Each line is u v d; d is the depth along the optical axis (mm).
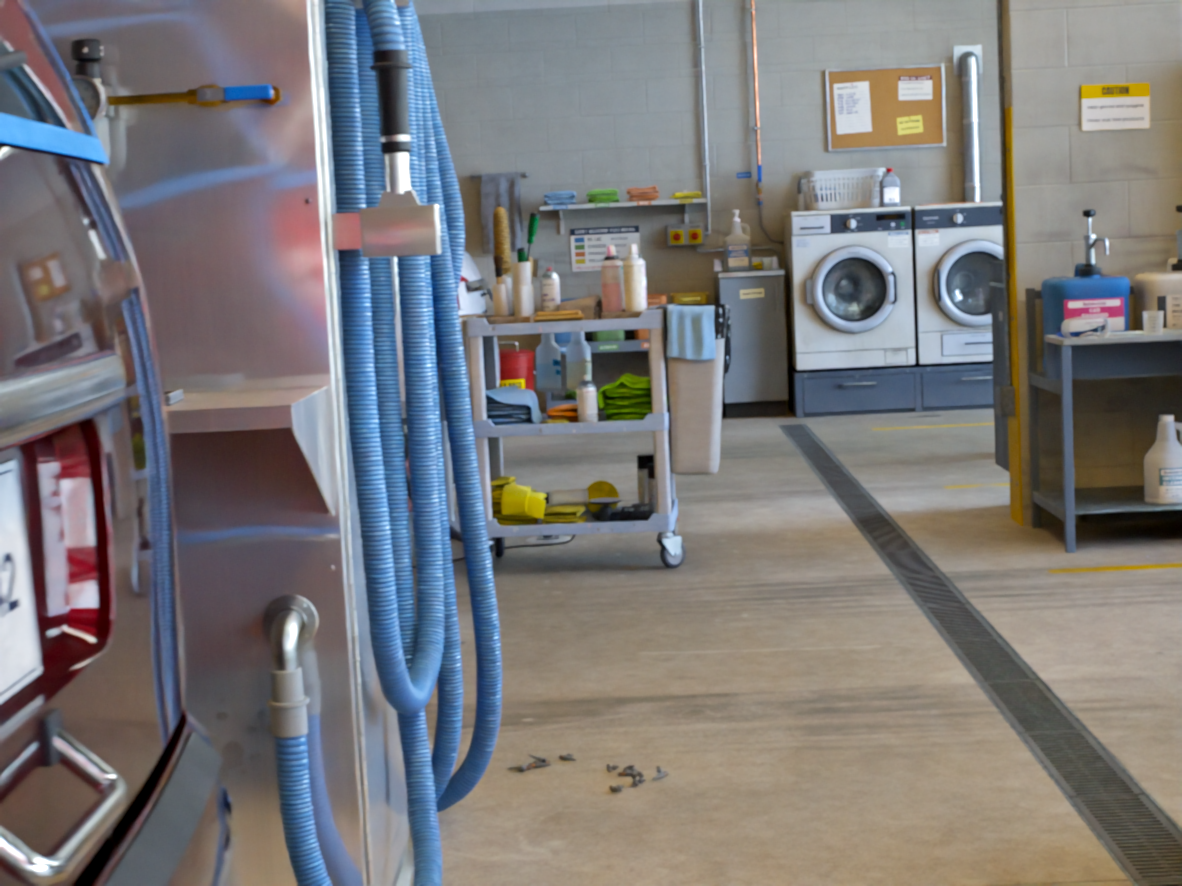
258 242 3035
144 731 1652
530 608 6141
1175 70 7082
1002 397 7265
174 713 1824
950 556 6702
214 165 3023
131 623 1614
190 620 3101
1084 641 5287
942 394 11657
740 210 12218
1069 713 4546
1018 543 6897
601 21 12104
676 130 12169
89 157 1732
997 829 3715
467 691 5059
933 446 9915
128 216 3033
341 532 3082
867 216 11552
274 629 3032
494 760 4379
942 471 8932
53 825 1344
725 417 11946
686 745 4425
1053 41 7077
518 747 4480
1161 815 3756
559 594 6355
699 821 3856
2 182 1401
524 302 6729
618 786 4087
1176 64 7080
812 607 5935
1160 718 4459
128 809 2172
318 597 3094
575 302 6835
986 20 12070
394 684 3195
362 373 3103
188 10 2998
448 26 12120
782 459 9683
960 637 5418
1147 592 5913
